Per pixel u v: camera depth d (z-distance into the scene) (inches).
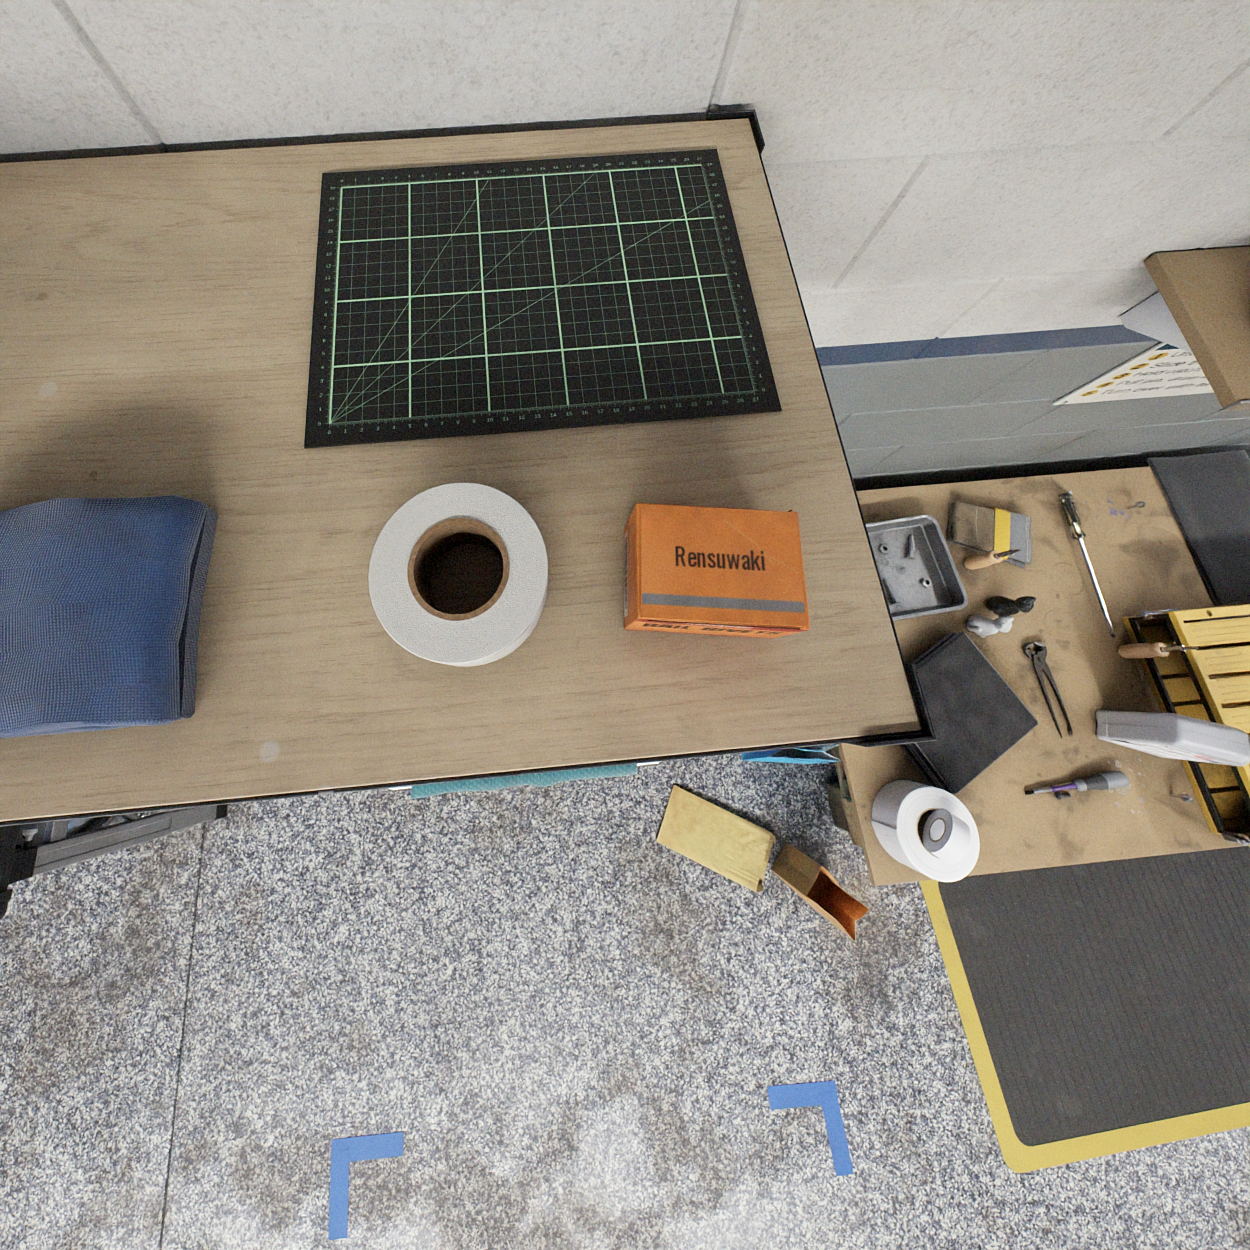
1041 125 22.53
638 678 13.79
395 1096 58.64
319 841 66.31
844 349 37.54
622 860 65.82
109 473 15.51
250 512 15.16
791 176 23.80
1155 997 61.60
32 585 12.88
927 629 57.96
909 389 44.14
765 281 17.79
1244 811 51.99
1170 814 52.42
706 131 19.96
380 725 13.40
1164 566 60.29
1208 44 19.99
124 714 12.21
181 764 13.10
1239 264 30.34
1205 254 30.56
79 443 15.81
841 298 32.20
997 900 64.50
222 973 62.04
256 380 16.51
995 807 52.55
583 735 13.35
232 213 18.61
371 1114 58.15
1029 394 47.07
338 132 20.22
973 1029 60.58
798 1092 58.87
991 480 63.49
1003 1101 58.58
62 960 62.36
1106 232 28.90
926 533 61.06
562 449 15.82
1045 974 62.24
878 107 21.16
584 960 62.60
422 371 16.52
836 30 18.43
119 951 62.66
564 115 20.37
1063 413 51.69
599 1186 56.40
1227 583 59.52
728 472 15.62
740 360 16.69
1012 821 52.17
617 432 16.01
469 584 14.54
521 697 13.63
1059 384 45.72
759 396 16.29
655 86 19.66
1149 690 56.07
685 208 18.63
